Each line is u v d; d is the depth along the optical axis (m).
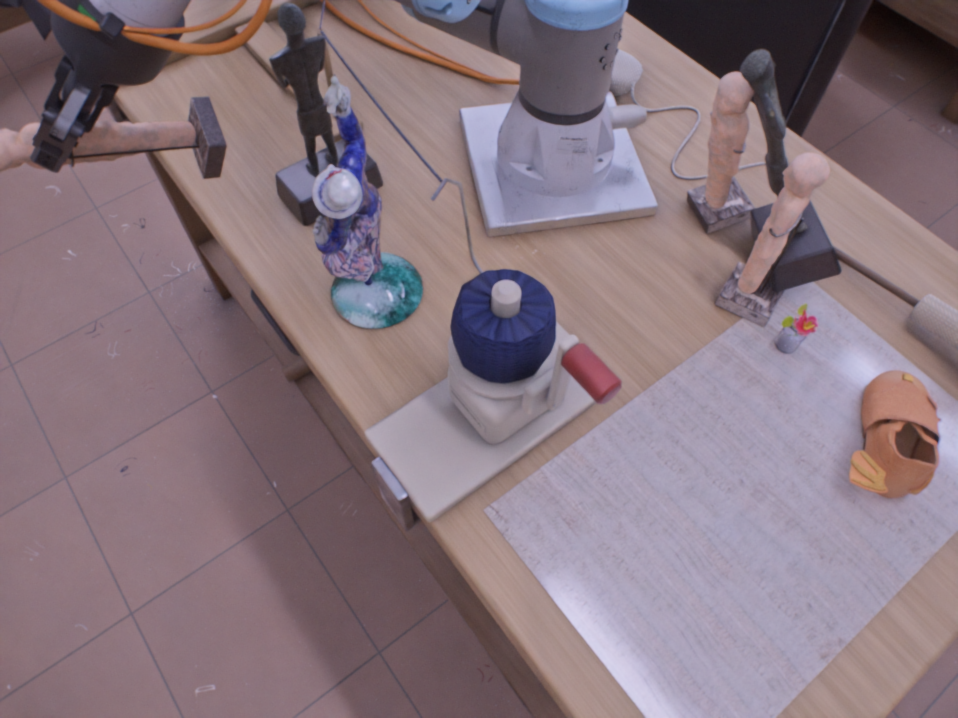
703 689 0.526
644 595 0.560
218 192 0.777
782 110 1.654
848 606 0.557
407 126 0.832
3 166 0.552
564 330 0.673
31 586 1.315
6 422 1.487
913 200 1.826
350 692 1.229
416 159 0.804
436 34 0.920
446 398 0.634
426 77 0.877
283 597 1.310
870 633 0.547
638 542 0.582
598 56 0.632
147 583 1.320
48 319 1.620
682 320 0.695
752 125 0.837
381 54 0.899
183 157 0.804
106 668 1.245
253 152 0.809
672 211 0.767
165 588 1.316
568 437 0.631
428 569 1.143
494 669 1.250
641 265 0.729
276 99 0.855
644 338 0.684
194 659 1.254
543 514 0.594
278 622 1.287
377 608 1.301
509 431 0.594
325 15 0.940
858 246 0.744
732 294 0.691
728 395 0.652
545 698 1.046
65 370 1.552
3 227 1.759
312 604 1.304
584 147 0.714
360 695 1.227
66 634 1.273
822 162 0.553
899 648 0.541
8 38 2.143
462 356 0.542
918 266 0.732
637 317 0.696
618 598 0.559
